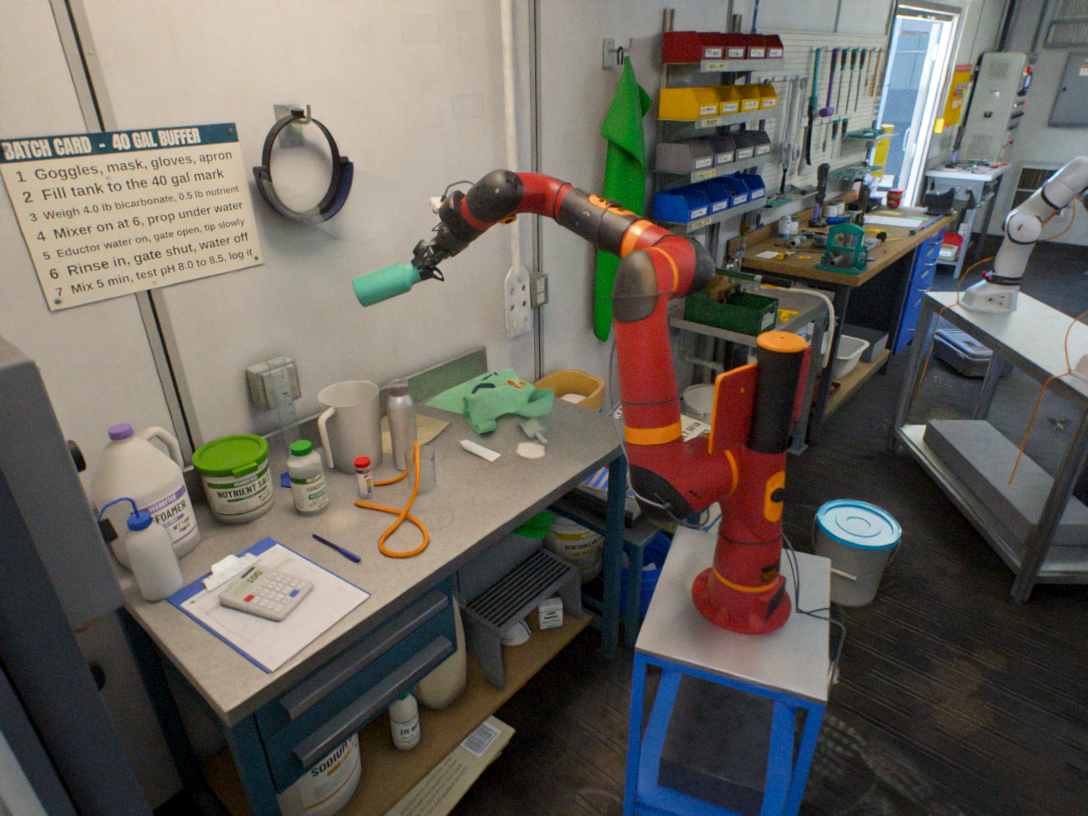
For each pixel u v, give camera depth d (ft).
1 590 1.513
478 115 6.302
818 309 9.660
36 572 1.558
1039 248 22.760
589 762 6.280
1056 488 7.342
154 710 5.326
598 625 7.357
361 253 5.763
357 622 4.049
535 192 4.712
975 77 20.699
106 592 2.091
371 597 4.235
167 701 5.274
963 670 7.167
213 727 6.009
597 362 9.080
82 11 3.865
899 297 13.139
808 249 11.284
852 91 13.061
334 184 5.295
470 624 6.423
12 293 4.002
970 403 12.671
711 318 8.863
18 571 1.529
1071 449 7.120
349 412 5.222
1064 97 21.182
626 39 7.610
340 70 5.151
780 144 10.979
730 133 9.481
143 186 4.353
